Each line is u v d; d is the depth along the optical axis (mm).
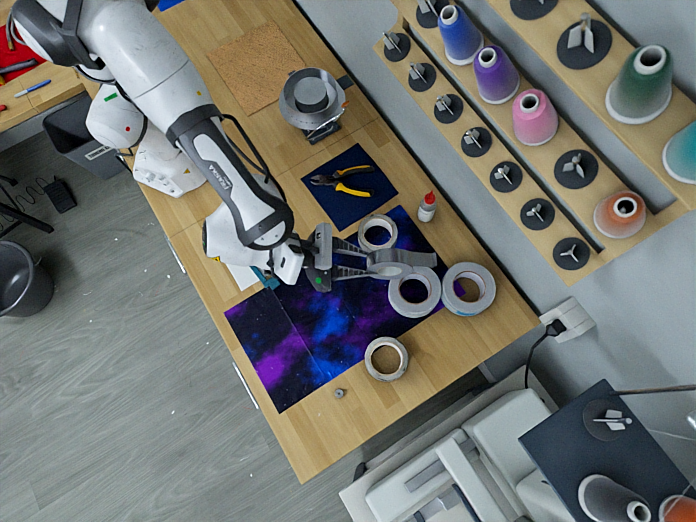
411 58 999
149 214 2333
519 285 1236
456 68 804
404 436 1960
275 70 1460
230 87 1449
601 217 644
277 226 789
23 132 2462
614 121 568
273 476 1938
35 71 1694
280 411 1151
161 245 2278
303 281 1250
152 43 683
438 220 1285
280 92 1434
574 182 717
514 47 768
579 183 714
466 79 796
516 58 778
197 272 1273
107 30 662
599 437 747
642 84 471
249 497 1919
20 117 1653
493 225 1179
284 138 1389
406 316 1204
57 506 1946
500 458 1085
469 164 939
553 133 728
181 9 1557
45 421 2051
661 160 546
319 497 1906
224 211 869
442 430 1289
